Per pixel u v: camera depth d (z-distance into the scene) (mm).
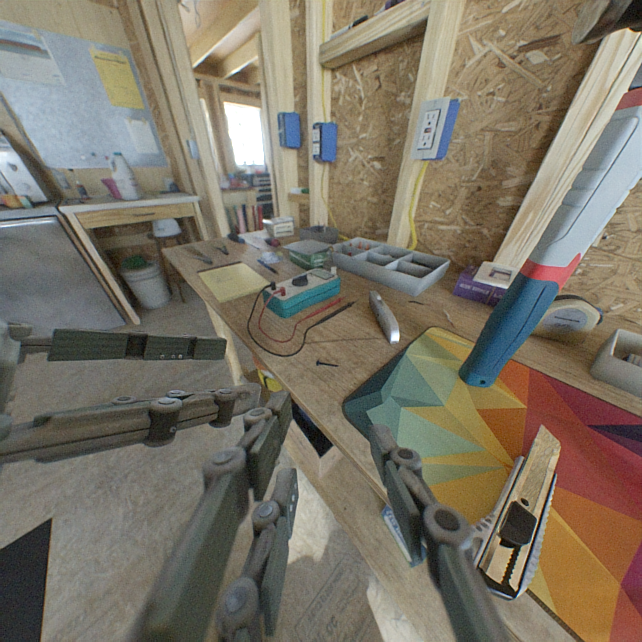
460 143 549
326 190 911
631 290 389
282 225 880
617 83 331
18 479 930
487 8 439
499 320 231
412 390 281
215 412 139
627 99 139
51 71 1408
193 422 128
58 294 1446
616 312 411
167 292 2096
